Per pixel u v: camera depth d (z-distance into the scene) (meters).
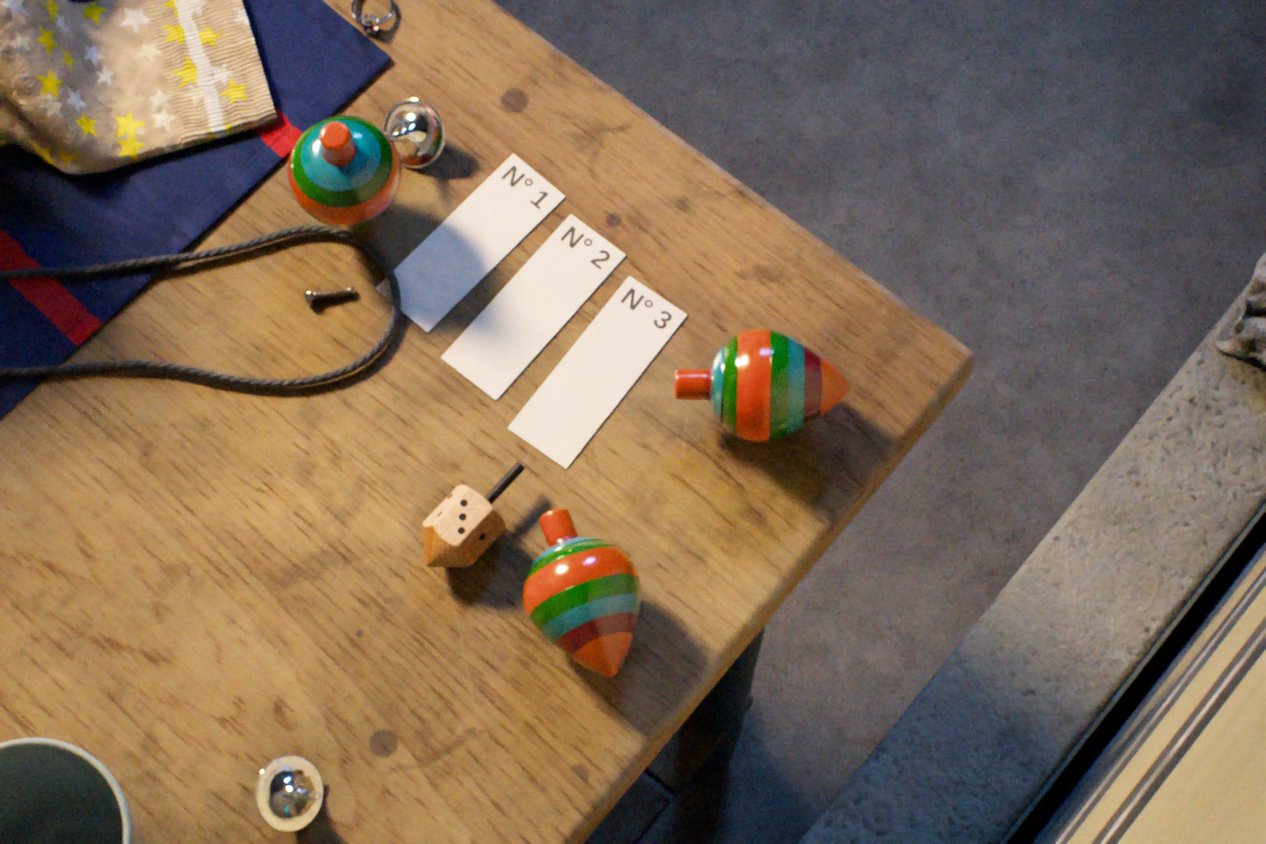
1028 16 2.087
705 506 1.061
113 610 1.048
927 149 2.048
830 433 1.071
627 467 1.067
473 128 1.120
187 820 1.019
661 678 1.036
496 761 1.026
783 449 1.069
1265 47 2.075
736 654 1.053
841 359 1.082
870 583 1.927
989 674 1.444
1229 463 1.484
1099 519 1.474
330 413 1.076
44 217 1.106
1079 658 1.446
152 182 1.110
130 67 1.123
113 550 1.057
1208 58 2.073
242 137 1.117
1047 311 2.000
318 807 1.019
